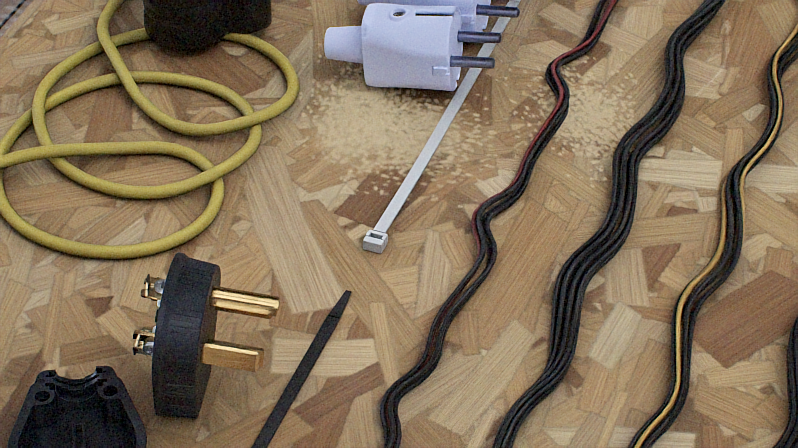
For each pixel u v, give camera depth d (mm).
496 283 778
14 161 814
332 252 790
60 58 885
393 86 866
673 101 869
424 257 789
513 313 765
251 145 828
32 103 846
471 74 880
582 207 814
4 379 732
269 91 870
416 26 849
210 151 837
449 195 818
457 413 724
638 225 806
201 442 710
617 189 813
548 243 797
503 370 741
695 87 879
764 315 767
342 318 761
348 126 851
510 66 888
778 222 810
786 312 769
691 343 750
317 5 921
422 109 862
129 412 702
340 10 918
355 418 721
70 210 806
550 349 746
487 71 884
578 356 748
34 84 870
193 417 716
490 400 729
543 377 728
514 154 840
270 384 733
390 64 856
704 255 793
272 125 851
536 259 789
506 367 743
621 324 762
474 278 780
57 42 894
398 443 705
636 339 756
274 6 919
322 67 884
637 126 843
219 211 807
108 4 903
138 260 783
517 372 741
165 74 869
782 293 777
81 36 898
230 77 877
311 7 919
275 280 776
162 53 889
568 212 812
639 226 806
